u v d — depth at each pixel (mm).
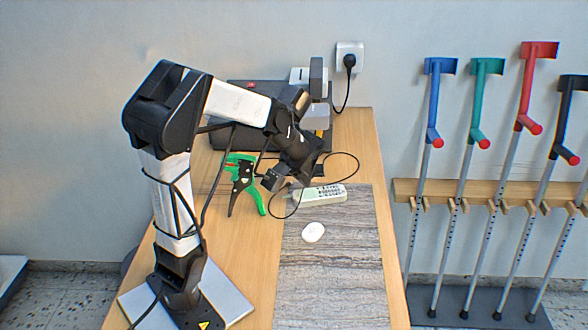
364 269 895
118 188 1747
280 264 909
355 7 1266
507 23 1269
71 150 1645
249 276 887
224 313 808
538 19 1257
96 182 1734
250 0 1272
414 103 1441
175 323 786
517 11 1247
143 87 625
